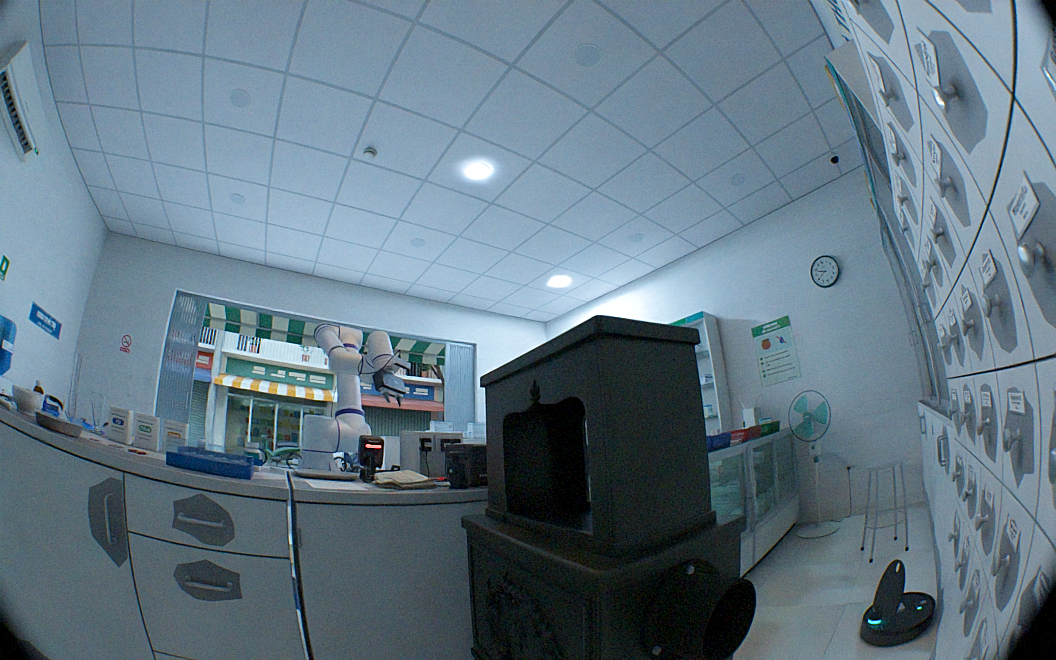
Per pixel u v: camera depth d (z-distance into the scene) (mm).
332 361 1474
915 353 1800
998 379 181
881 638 459
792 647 766
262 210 2886
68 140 1289
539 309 5502
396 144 2408
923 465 1473
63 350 1779
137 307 2705
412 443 1285
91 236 2175
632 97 2088
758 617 1128
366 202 2988
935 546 676
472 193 2994
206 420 8411
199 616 426
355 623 647
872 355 2173
